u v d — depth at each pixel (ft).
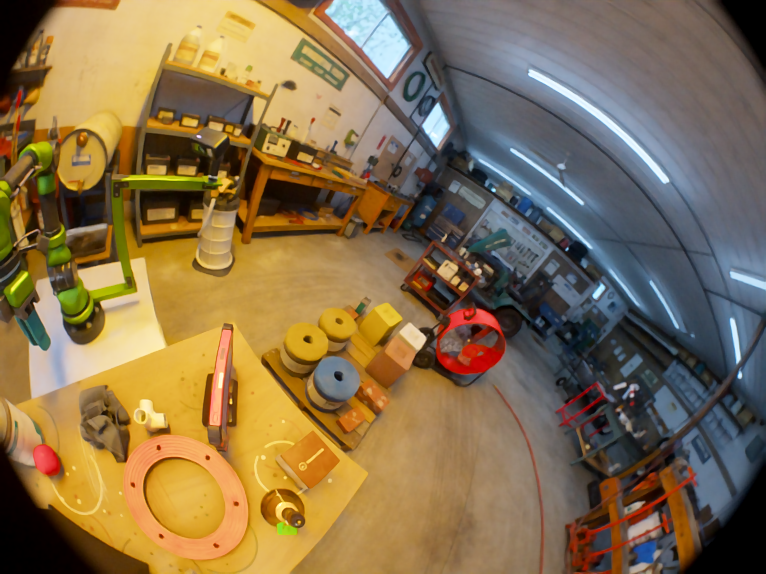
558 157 10.010
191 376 1.000
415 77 8.205
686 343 6.333
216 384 0.738
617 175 6.340
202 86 2.870
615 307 19.687
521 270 18.149
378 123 9.140
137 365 0.723
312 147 6.023
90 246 1.305
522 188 20.462
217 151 1.172
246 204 6.301
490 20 3.874
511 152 14.888
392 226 17.046
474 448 4.039
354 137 8.410
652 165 3.550
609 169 6.553
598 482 2.954
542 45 3.605
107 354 0.719
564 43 2.856
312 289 6.056
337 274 7.451
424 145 13.785
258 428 1.045
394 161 12.611
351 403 3.449
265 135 4.482
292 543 0.471
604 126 4.730
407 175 15.415
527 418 5.965
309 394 2.970
